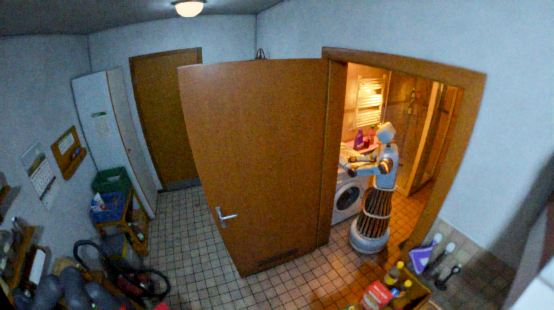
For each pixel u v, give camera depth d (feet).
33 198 1.201
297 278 5.431
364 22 3.094
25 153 1.206
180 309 3.578
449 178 2.237
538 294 0.465
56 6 1.126
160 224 6.442
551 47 0.989
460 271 2.067
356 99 8.206
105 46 4.882
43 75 1.948
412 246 2.857
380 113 9.238
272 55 6.954
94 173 4.459
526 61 1.268
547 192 1.152
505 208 1.599
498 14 1.390
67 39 2.895
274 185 4.498
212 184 3.694
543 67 1.118
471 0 1.598
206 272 5.088
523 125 1.407
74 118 3.626
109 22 3.930
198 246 5.988
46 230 1.310
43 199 1.553
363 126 9.347
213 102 3.196
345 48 3.585
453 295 2.109
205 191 3.660
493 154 1.742
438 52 2.153
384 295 2.373
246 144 3.795
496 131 1.691
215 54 7.751
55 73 2.512
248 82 3.394
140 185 5.974
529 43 1.191
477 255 1.858
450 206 2.283
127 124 5.797
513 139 1.520
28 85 1.356
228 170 3.781
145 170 6.948
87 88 3.888
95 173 4.529
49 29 1.689
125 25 5.130
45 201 1.608
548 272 0.484
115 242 3.716
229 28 7.650
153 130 7.169
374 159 6.778
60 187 2.384
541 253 0.697
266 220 4.777
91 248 2.869
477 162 1.926
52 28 1.768
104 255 2.545
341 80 4.490
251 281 5.130
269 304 4.469
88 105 4.054
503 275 1.457
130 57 5.707
